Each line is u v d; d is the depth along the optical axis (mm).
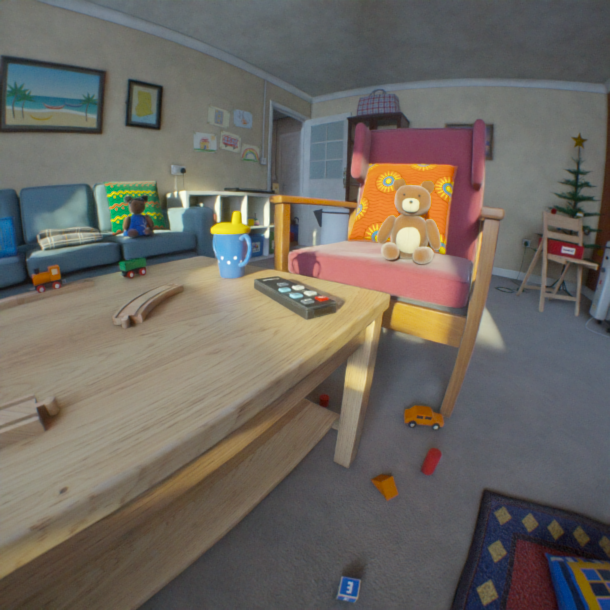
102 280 511
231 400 198
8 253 894
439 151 1086
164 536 279
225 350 272
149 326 314
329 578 329
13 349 219
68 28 1127
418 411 703
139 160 2006
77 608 154
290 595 299
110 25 1351
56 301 376
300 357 266
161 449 145
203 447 172
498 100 2274
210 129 2500
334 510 469
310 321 352
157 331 302
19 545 67
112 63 1508
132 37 1535
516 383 859
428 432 679
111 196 1608
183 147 2319
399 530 413
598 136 1718
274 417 281
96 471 117
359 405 515
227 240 510
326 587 313
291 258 953
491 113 2374
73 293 421
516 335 1269
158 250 1540
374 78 2810
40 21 960
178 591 281
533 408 712
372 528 424
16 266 888
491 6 1171
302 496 503
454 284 651
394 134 1207
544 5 972
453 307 673
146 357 246
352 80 2935
